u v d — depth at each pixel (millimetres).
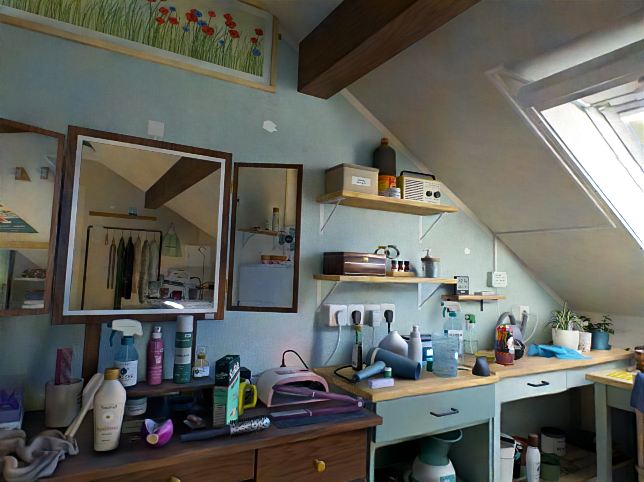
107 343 1304
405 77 1599
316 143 1727
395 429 1345
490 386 1582
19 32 1234
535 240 2132
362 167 1621
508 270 2302
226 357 1127
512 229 2144
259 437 1044
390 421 1337
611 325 2407
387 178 1766
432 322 1996
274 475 1065
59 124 1272
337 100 1791
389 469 1740
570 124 1600
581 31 1152
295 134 1680
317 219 1709
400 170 1948
